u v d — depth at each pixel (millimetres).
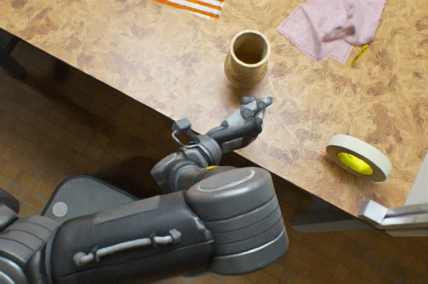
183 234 404
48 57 1803
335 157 889
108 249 407
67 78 1786
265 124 934
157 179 707
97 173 1705
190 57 963
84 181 1452
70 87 1778
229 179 419
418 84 965
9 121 1739
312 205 1483
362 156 799
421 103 956
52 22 971
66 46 959
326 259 1660
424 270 1662
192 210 414
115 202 1440
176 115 933
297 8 994
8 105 1753
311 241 1673
